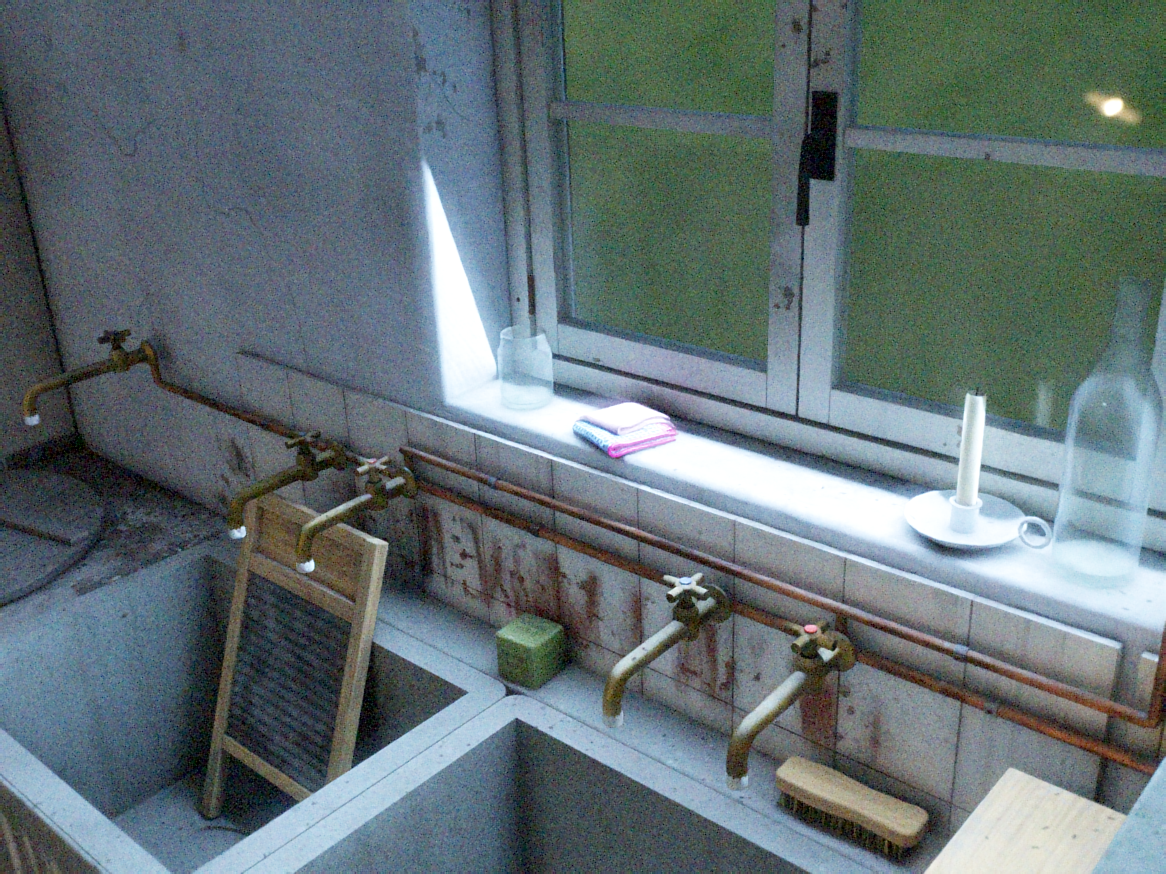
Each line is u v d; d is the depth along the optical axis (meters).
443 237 1.678
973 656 1.254
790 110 1.398
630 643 1.639
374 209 1.722
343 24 1.635
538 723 1.609
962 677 1.294
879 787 1.424
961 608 1.266
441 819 1.551
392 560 1.968
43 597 2.070
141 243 2.206
